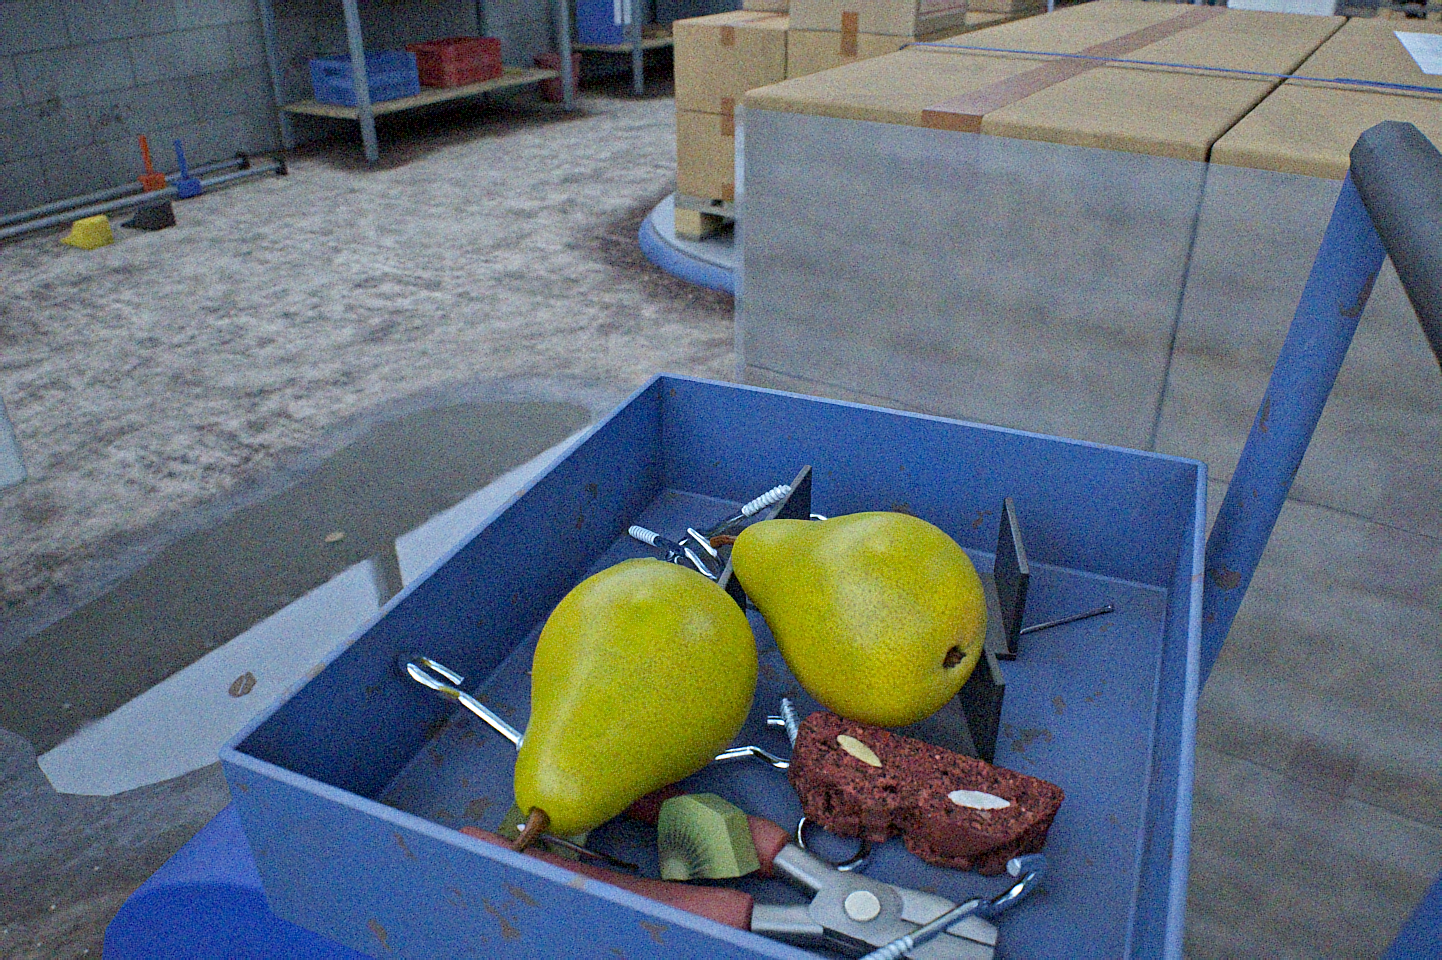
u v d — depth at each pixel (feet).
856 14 9.462
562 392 8.612
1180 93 3.067
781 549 1.271
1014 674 1.421
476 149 16.754
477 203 13.832
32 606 6.055
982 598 1.191
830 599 1.148
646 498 1.795
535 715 1.059
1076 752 1.291
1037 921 1.077
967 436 1.599
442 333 9.779
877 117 2.877
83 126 14.420
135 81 14.867
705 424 1.771
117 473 7.470
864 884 1.069
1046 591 1.588
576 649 1.083
